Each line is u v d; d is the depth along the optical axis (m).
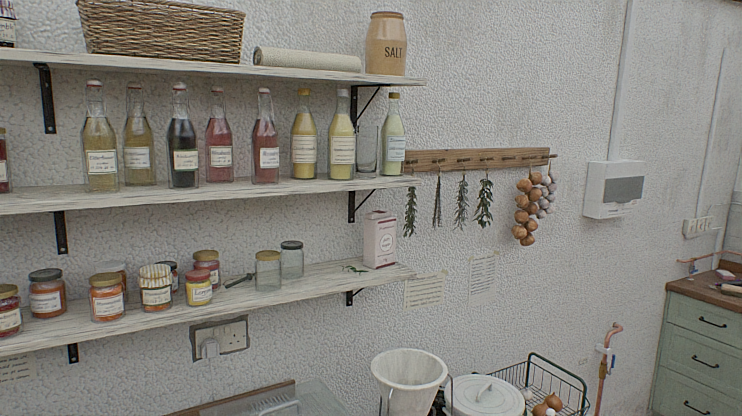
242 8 1.299
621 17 2.121
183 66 1.052
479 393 1.596
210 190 1.146
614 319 2.559
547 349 2.302
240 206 1.399
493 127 1.852
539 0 1.851
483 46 1.752
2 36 0.972
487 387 1.637
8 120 1.087
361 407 1.776
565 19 1.943
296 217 1.497
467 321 1.981
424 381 1.479
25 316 1.115
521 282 2.110
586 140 2.157
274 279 1.400
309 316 1.589
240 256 1.428
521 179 1.888
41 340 1.012
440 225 1.807
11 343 0.992
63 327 1.068
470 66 1.738
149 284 1.130
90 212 1.205
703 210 2.837
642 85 2.295
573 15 1.963
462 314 1.958
